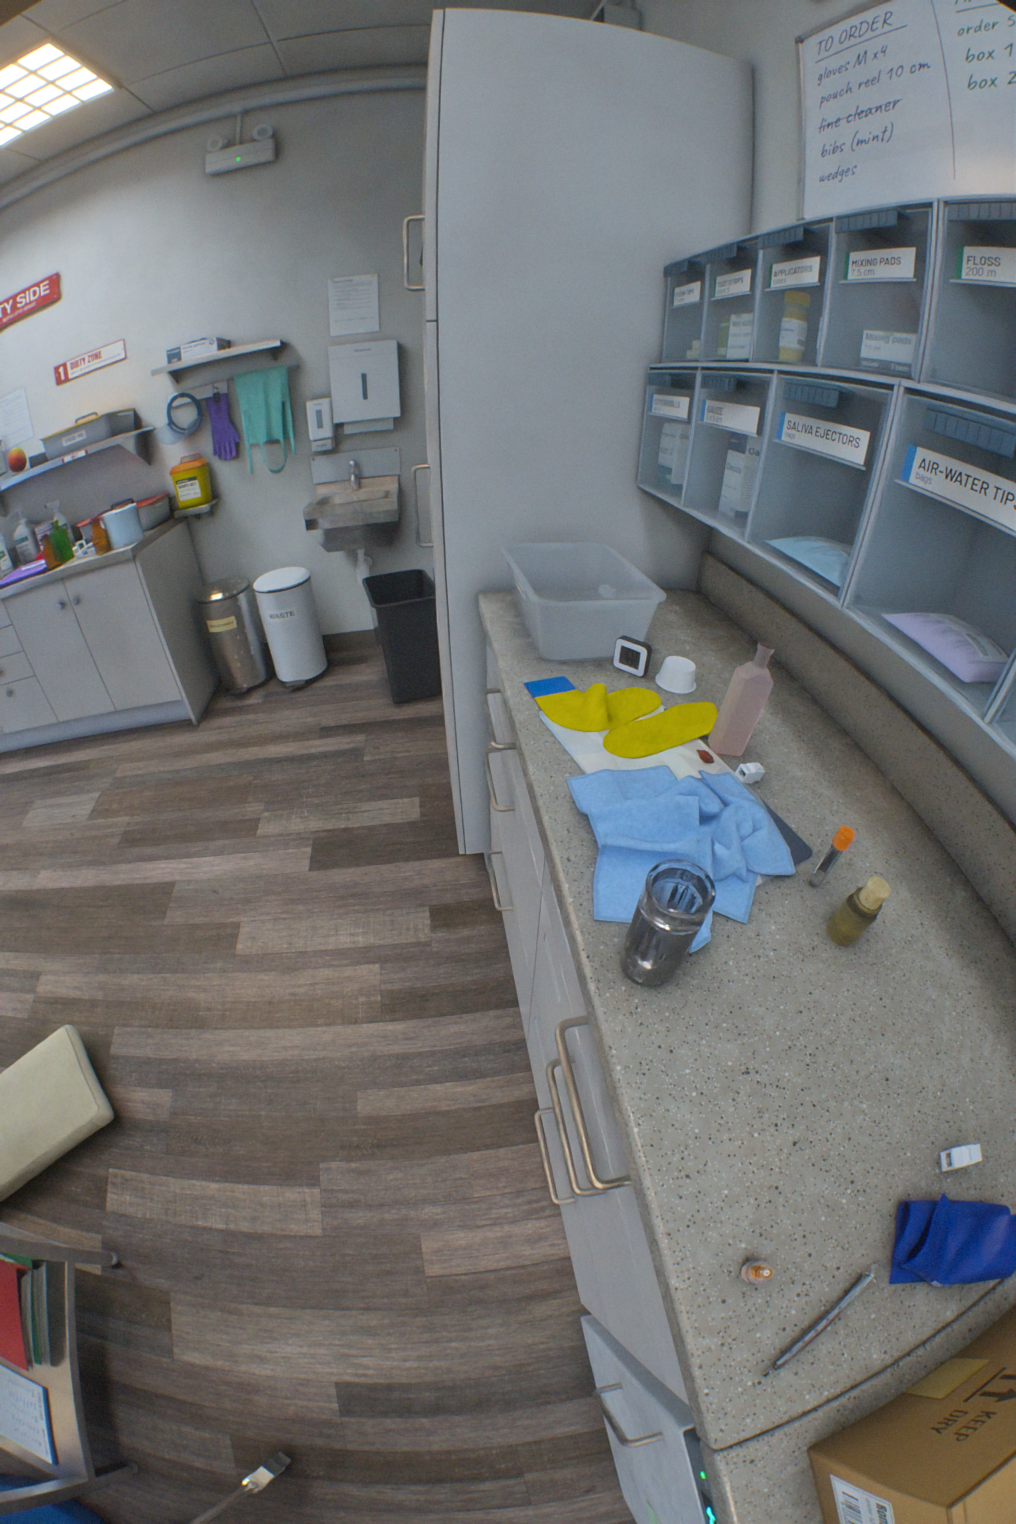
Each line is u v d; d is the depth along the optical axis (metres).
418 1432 0.480
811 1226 0.239
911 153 0.179
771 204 0.448
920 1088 0.301
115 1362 0.434
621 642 0.733
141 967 1.265
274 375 1.618
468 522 0.889
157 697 2.035
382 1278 0.755
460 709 1.177
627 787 0.554
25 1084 0.817
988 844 0.429
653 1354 0.281
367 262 1.408
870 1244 0.218
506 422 0.771
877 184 0.257
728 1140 0.295
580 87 0.319
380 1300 0.716
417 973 1.339
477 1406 0.540
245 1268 0.720
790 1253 0.227
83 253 0.935
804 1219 0.244
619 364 0.716
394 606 1.948
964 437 0.232
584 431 0.799
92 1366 0.398
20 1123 0.742
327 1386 0.540
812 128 0.265
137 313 1.264
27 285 0.907
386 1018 1.235
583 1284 0.628
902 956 0.397
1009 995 0.348
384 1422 0.490
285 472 1.996
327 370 1.719
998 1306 0.142
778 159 0.369
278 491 2.049
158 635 1.845
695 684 0.735
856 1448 0.085
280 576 2.099
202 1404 0.428
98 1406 0.314
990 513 0.250
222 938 1.374
